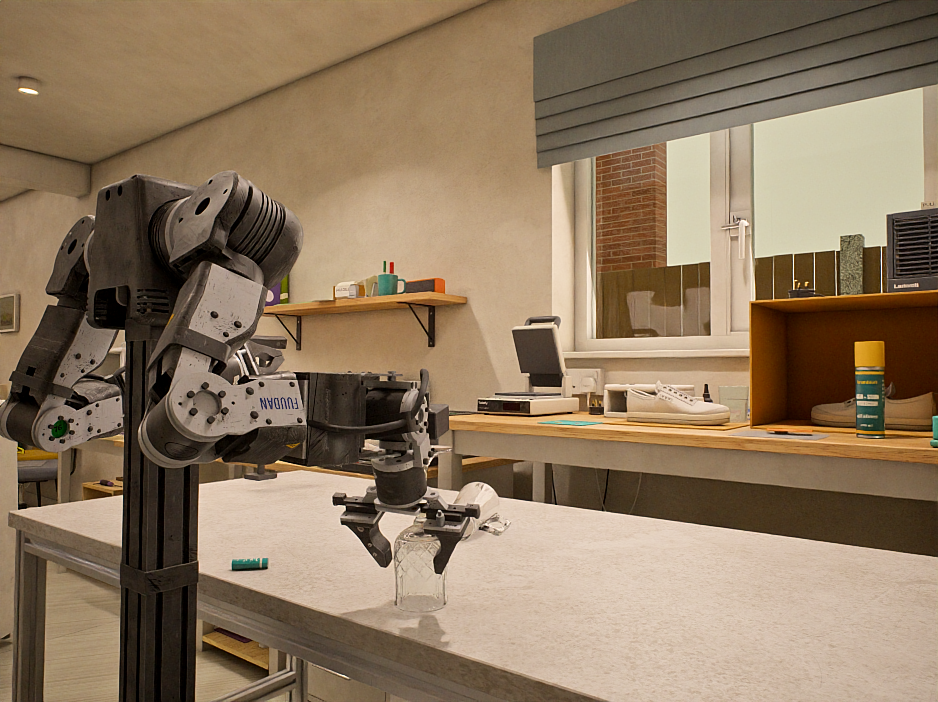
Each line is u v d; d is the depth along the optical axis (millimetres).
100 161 4617
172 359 563
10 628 2539
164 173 4084
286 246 687
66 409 832
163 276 725
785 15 1902
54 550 1255
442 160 2730
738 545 1099
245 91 3462
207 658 2440
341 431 635
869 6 1775
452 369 2669
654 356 2132
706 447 1425
